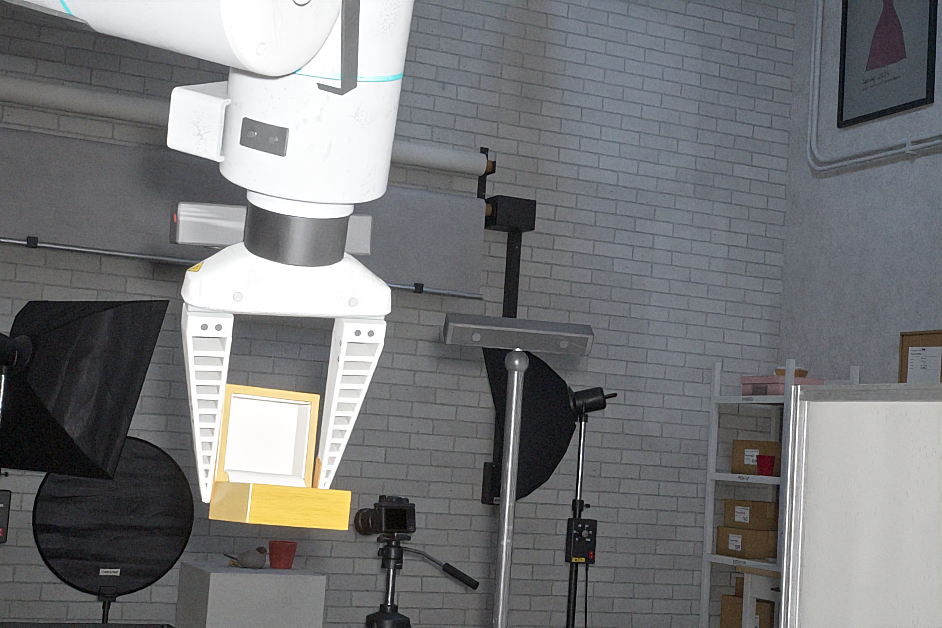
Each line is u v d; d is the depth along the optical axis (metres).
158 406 5.977
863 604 1.771
